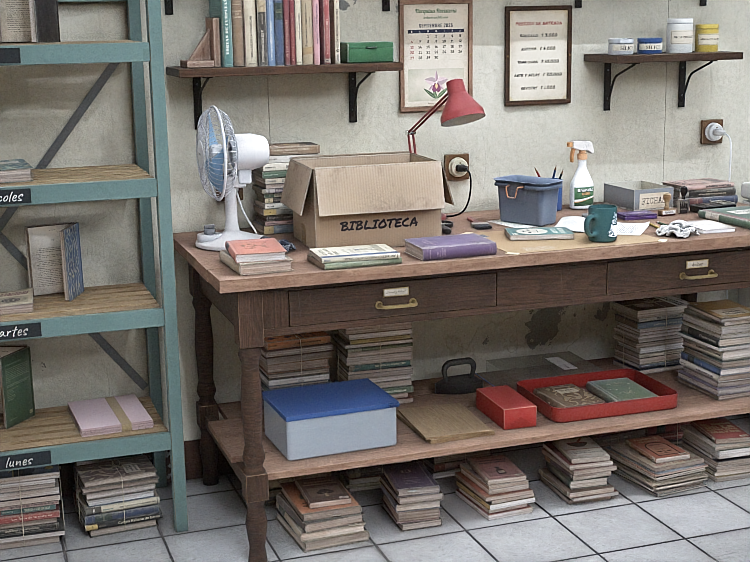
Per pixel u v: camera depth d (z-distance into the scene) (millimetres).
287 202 3661
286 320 3318
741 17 4428
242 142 3584
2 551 3552
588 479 3830
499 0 4112
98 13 3699
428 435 3622
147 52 3363
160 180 3441
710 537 3567
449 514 3760
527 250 3512
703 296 4607
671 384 4135
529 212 3909
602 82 4296
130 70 3746
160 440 3590
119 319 3481
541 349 4424
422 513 3657
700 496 3866
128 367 3936
